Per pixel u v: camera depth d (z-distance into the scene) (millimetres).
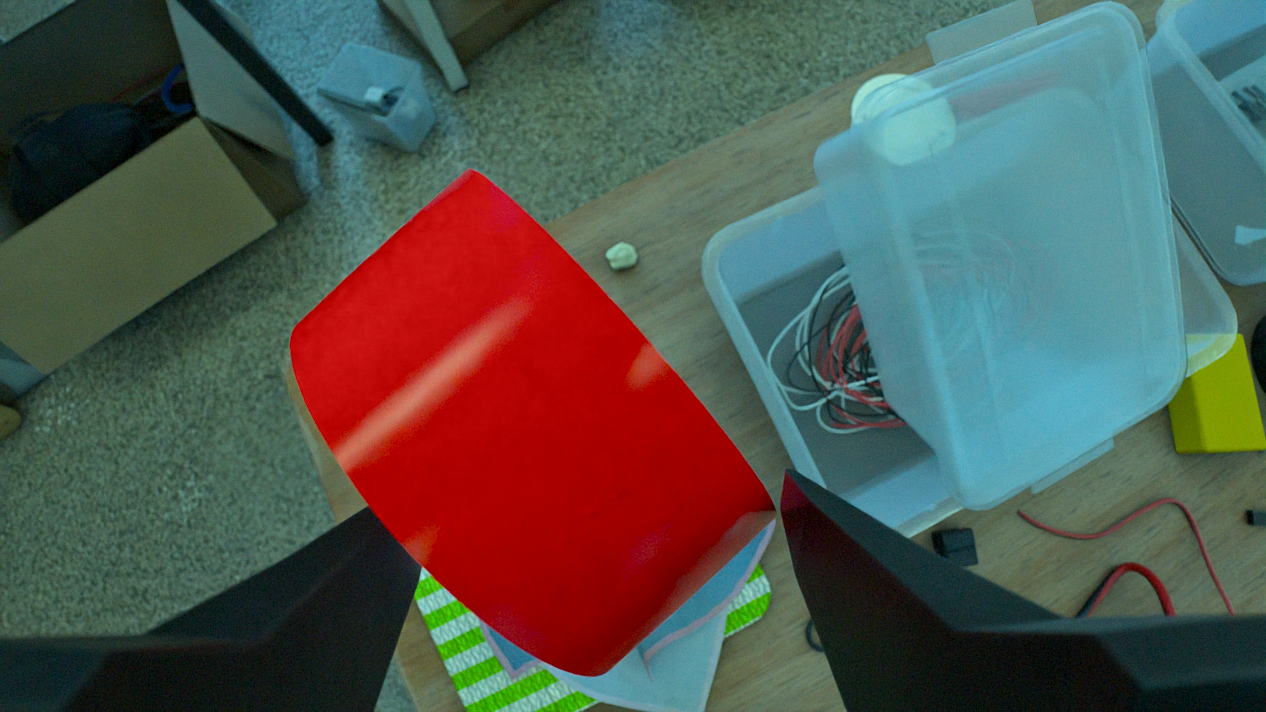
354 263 1258
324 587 81
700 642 384
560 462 95
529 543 95
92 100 1232
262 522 1156
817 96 467
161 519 1173
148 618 1130
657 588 109
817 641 384
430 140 1308
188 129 952
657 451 98
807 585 110
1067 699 52
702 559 113
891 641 83
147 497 1186
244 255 1287
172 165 972
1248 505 376
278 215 1282
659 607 115
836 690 376
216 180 1013
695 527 106
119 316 1069
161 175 974
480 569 94
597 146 1272
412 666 399
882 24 1292
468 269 101
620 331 96
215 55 1088
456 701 392
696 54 1304
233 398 1217
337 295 116
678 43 1314
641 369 96
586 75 1313
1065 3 472
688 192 457
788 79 1275
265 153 1188
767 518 122
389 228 1269
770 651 385
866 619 89
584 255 452
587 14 1350
